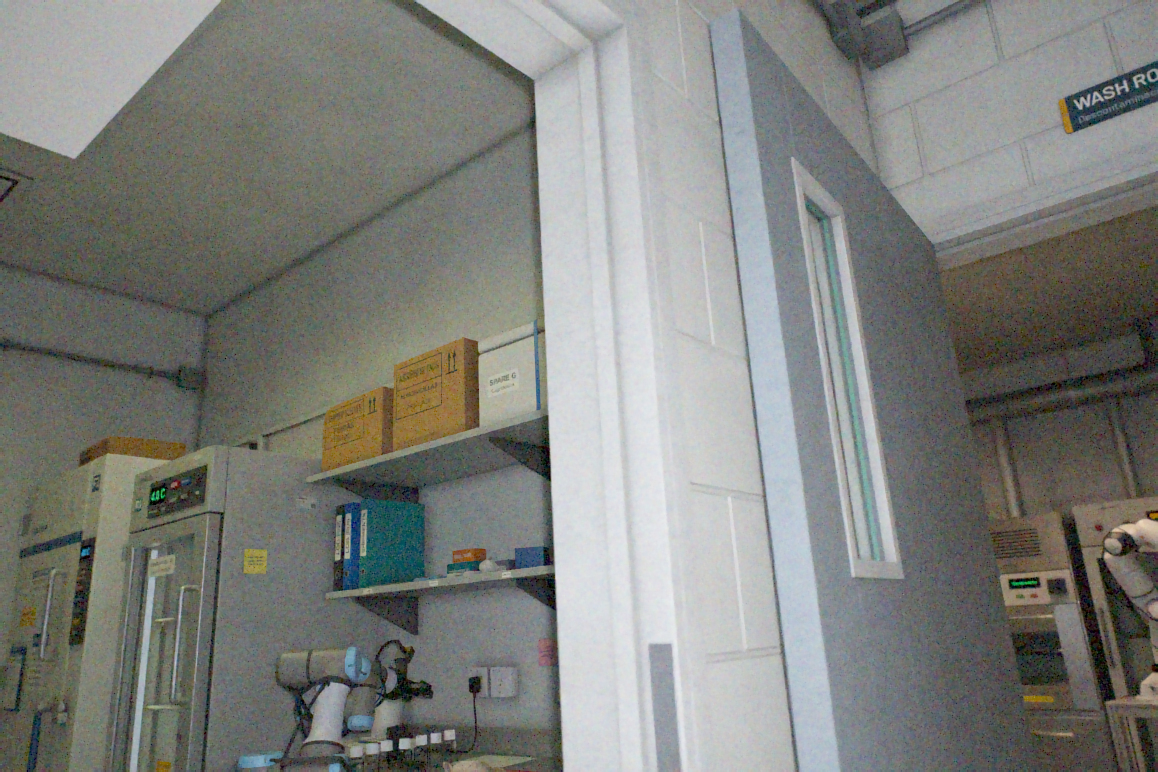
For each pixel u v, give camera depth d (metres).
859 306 1.239
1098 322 5.254
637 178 1.041
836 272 1.243
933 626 1.182
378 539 2.646
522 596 2.477
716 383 1.100
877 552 1.121
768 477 0.925
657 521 0.920
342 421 2.704
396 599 2.726
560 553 1.007
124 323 4.029
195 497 2.535
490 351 2.295
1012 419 5.878
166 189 3.159
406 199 3.315
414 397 2.467
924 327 1.569
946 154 1.866
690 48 1.286
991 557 1.597
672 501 0.931
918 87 1.942
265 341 3.890
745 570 1.045
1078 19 1.732
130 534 2.902
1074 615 4.797
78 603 2.795
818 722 0.837
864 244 1.344
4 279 3.669
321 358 3.520
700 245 1.164
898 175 1.933
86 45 2.326
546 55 1.165
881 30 1.986
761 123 1.060
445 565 2.736
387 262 3.319
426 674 2.696
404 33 2.414
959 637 1.281
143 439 3.358
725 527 1.032
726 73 1.077
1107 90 1.665
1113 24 1.684
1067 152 1.696
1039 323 5.212
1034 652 5.435
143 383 4.033
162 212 3.322
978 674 1.324
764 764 0.975
